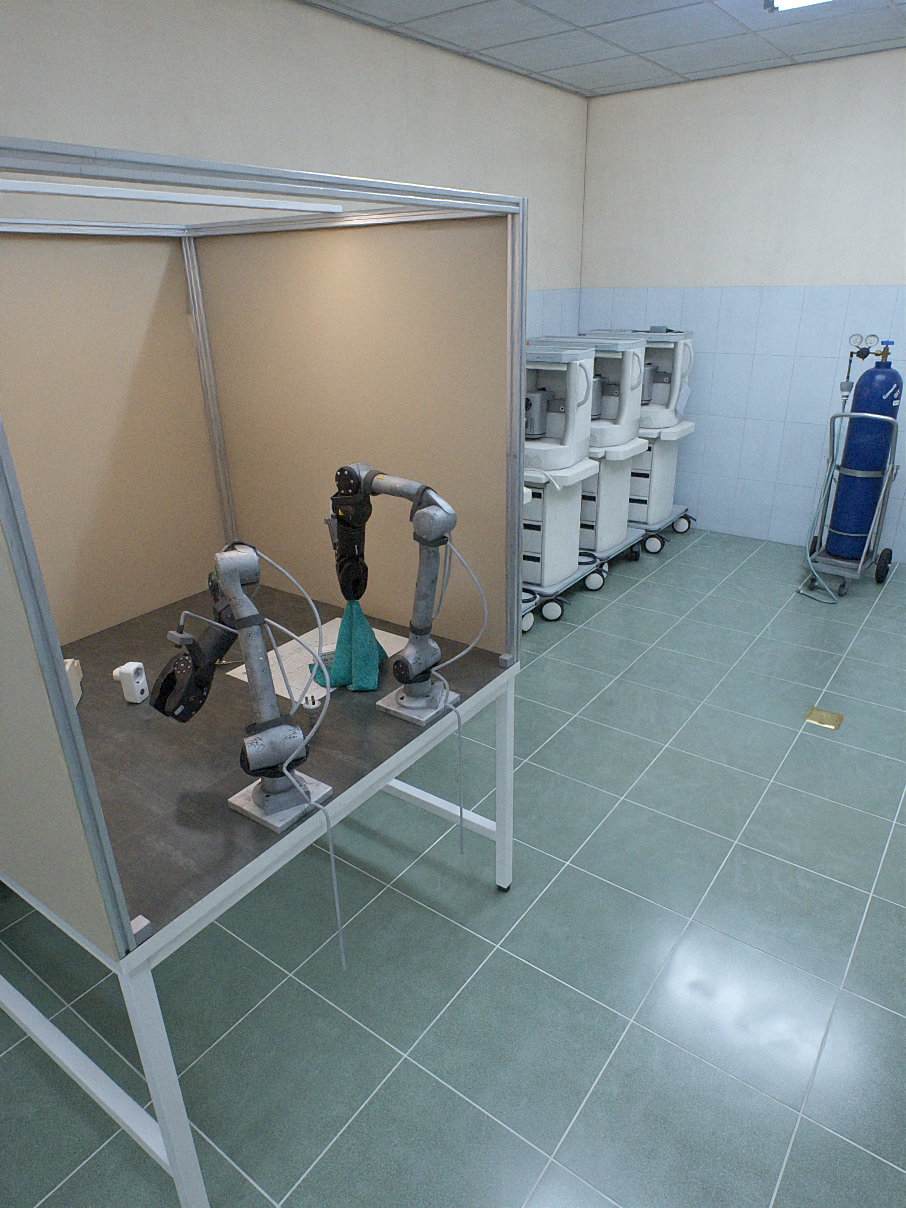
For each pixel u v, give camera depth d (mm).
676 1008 1938
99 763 1626
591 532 4496
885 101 4078
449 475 1949
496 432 1824
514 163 4489
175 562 2402
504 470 1848
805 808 2642
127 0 2586
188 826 1433
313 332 2048
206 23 2822
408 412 1956
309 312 2032
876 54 4035
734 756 2931
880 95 4082
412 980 2031
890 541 4780
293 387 2161
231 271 2146
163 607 2394
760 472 5106
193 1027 1916
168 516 2345
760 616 4100
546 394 3904
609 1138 1651
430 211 1700
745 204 4629
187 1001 1985
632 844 2494
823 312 4577
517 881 2353
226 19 2881
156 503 2301
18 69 2377
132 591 2300
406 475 2031
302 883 2363
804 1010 1925
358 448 2097
